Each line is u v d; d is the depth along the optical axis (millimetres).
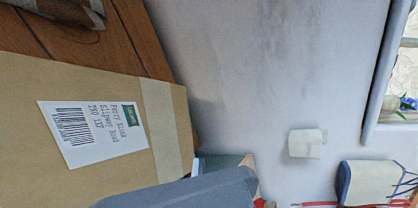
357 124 474
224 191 101
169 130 250
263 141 490
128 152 192
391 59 341
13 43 159
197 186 96
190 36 337
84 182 154
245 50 356
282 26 336
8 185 115
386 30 384
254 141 488
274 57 367
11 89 115
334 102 433
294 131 427
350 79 402
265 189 609
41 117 128
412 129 500
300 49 360
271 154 519
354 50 367
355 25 341
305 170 565
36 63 126
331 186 618
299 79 396
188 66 368
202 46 348
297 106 434
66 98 142
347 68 387
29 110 123
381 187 472
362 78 402
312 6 320
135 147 200
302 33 344
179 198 84
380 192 485
